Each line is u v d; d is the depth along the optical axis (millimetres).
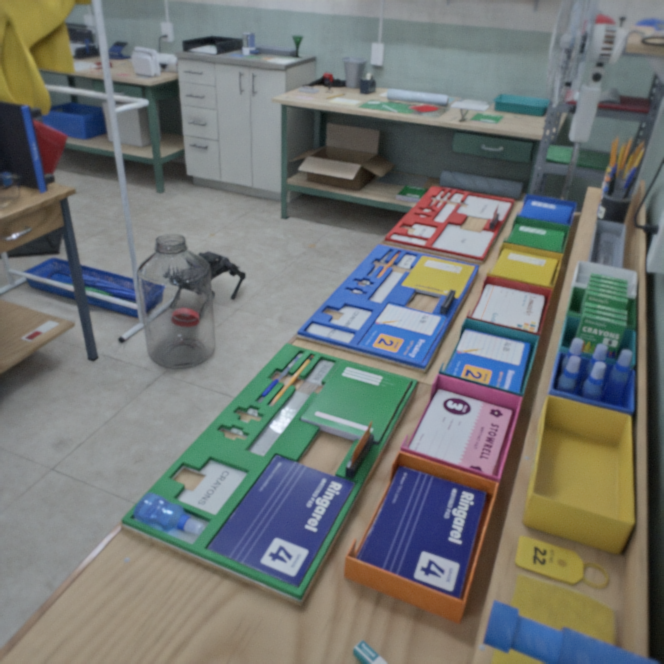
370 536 890
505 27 3536
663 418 998
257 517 922
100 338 2720
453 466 999
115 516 1887
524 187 3918
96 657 751
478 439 1088
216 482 989
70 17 4686
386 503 945
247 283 3213
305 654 764
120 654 755
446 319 1456
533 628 382
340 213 4111
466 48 3671
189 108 4122
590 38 2115
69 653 754
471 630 800
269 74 3777
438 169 4089
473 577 868
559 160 2768
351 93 3781
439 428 1110
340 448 1073
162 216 3947
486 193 3828
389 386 1197
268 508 937
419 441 1078
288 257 3500
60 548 1780
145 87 3937
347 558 836
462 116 3236
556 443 961
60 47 2286
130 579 844
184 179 4576
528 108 3431
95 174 4594
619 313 1124
